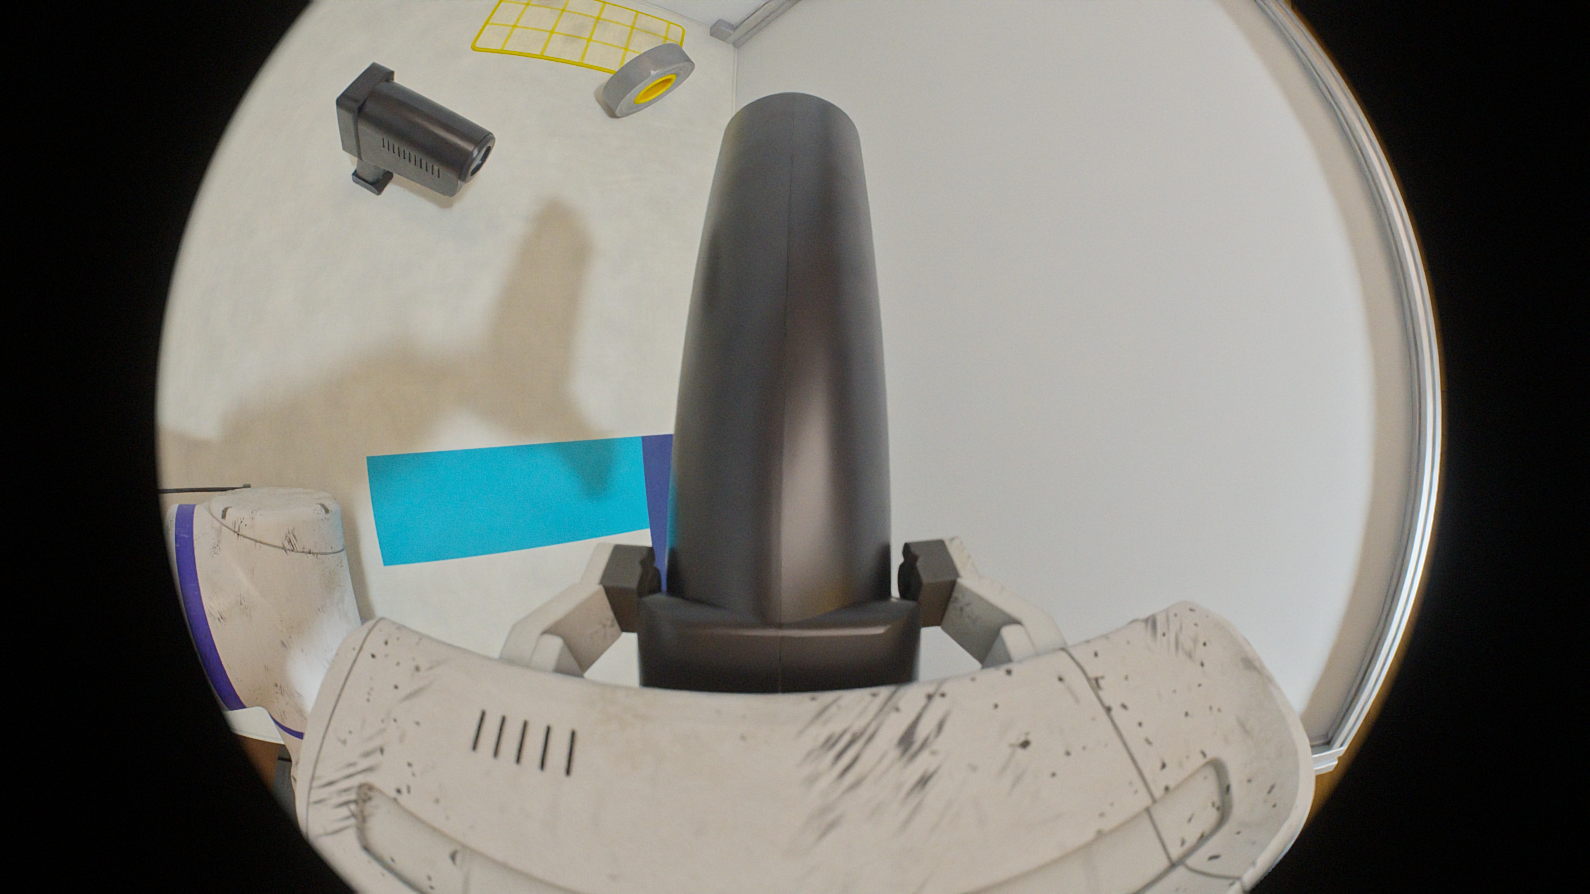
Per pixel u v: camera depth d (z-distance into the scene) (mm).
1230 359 230
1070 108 299
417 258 342
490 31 317
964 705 52
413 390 354
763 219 107
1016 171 362
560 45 420
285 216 156
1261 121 129
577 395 519
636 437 581
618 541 553
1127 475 314
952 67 385
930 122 424
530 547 460
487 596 408
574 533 507
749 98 666
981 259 409
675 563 91
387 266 311
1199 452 259
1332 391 137
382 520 313
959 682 57
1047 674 55
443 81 296
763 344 95
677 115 607
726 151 129
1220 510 240
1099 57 250
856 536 89
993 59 344
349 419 285
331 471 261
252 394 155
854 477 92
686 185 632
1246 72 112
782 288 100
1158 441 291
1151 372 293
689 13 580
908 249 471
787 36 583
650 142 576
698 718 51
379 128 164
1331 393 138
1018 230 374
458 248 384
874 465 98
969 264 419
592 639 83
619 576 88
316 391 245
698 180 648
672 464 103
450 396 392
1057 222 342
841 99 515
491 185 403
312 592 118
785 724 51
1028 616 75
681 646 75
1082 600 341
